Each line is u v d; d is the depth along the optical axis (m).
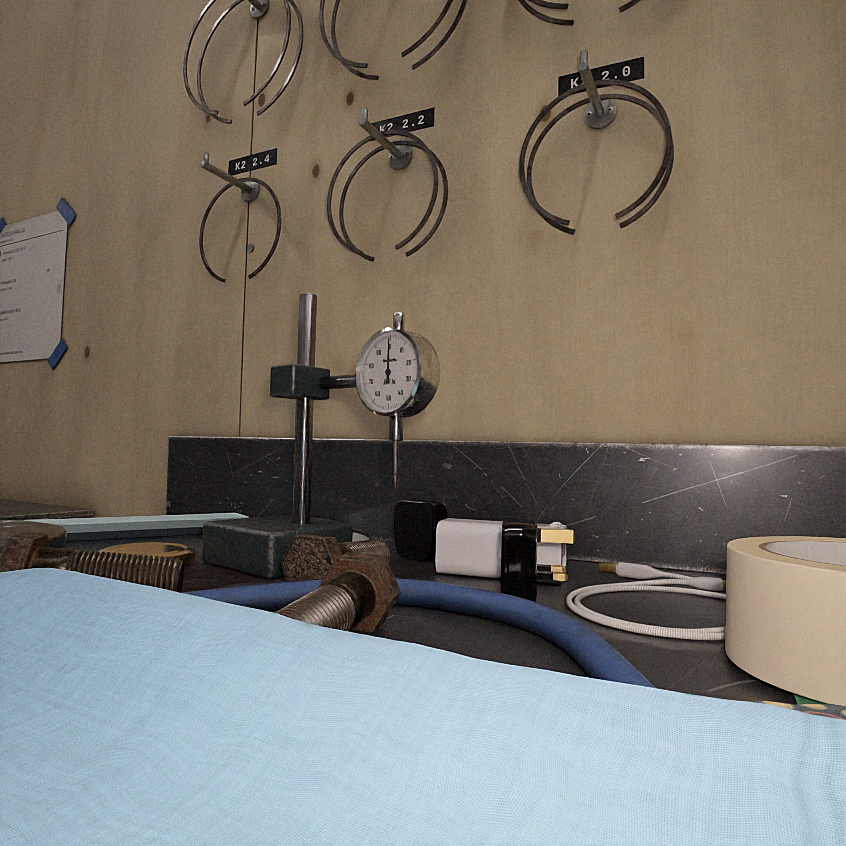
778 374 0.456
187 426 0.733
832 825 0.085
